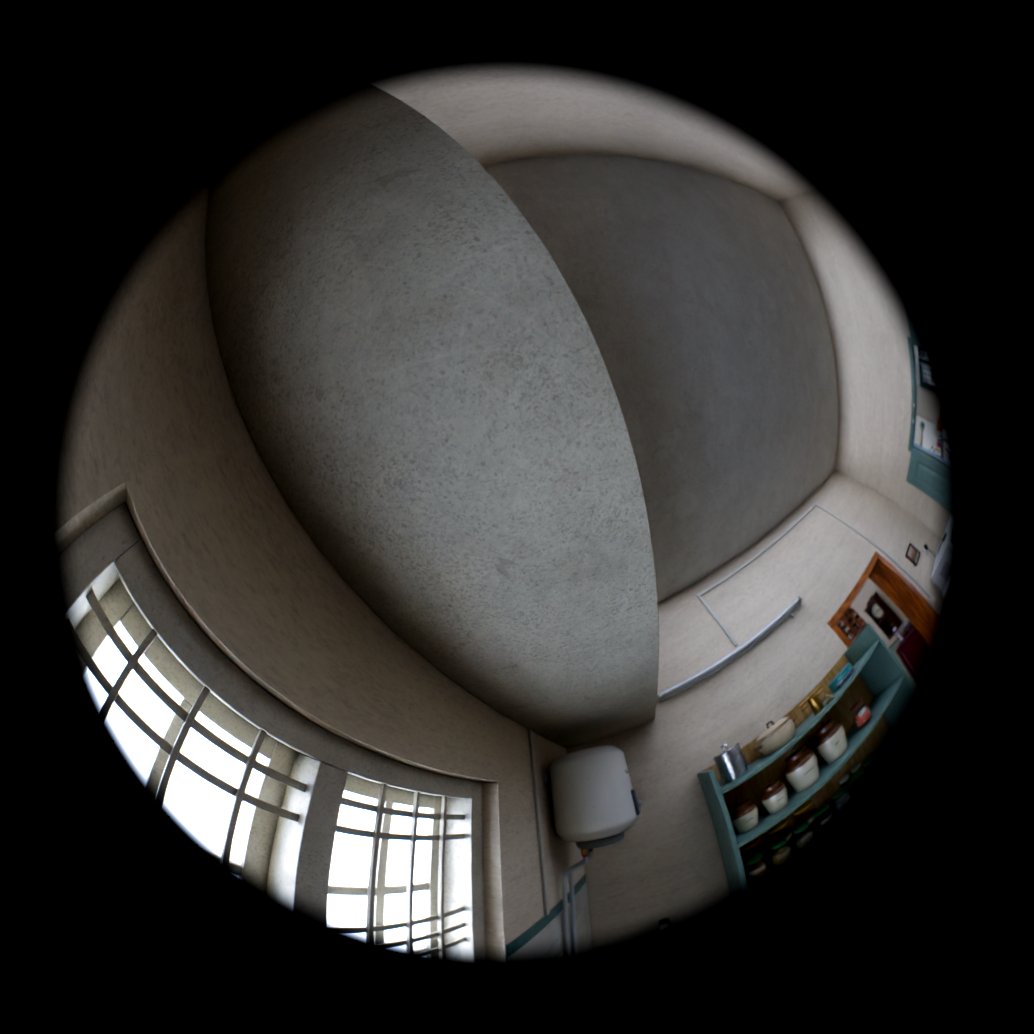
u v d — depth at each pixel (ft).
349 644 1.161
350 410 0.945
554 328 0.840
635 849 1.058
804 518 3.989
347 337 0.798
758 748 1.252
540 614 1.501
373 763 0.886
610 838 1.025
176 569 0.389
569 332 0.847
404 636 1.584
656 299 2.606
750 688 2.430
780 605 3.149
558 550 1.292
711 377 3.115
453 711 1.650
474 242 0.649
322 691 0.832
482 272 0.722
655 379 3.212
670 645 4.275
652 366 3.123
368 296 0.725
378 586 1.374
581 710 2.359
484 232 0.626
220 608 0.545
